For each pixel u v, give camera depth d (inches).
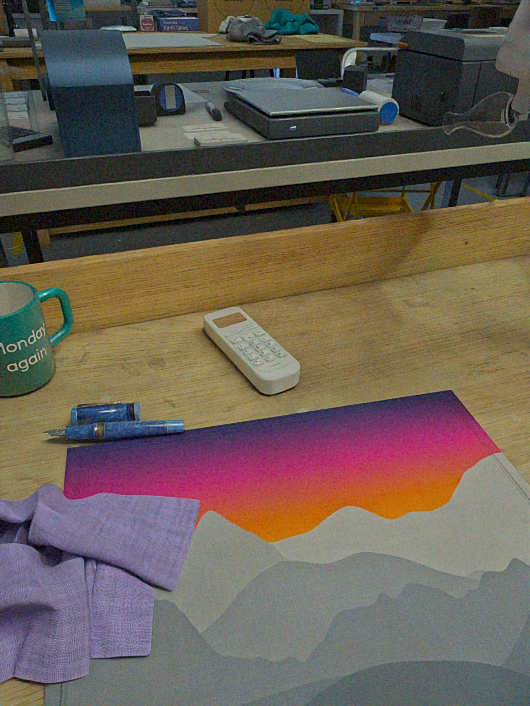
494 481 17.91
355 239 27.69
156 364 23.25
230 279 26.42
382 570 15.19
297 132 39.63
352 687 12.68
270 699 12.46
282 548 15.74
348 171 35.90
